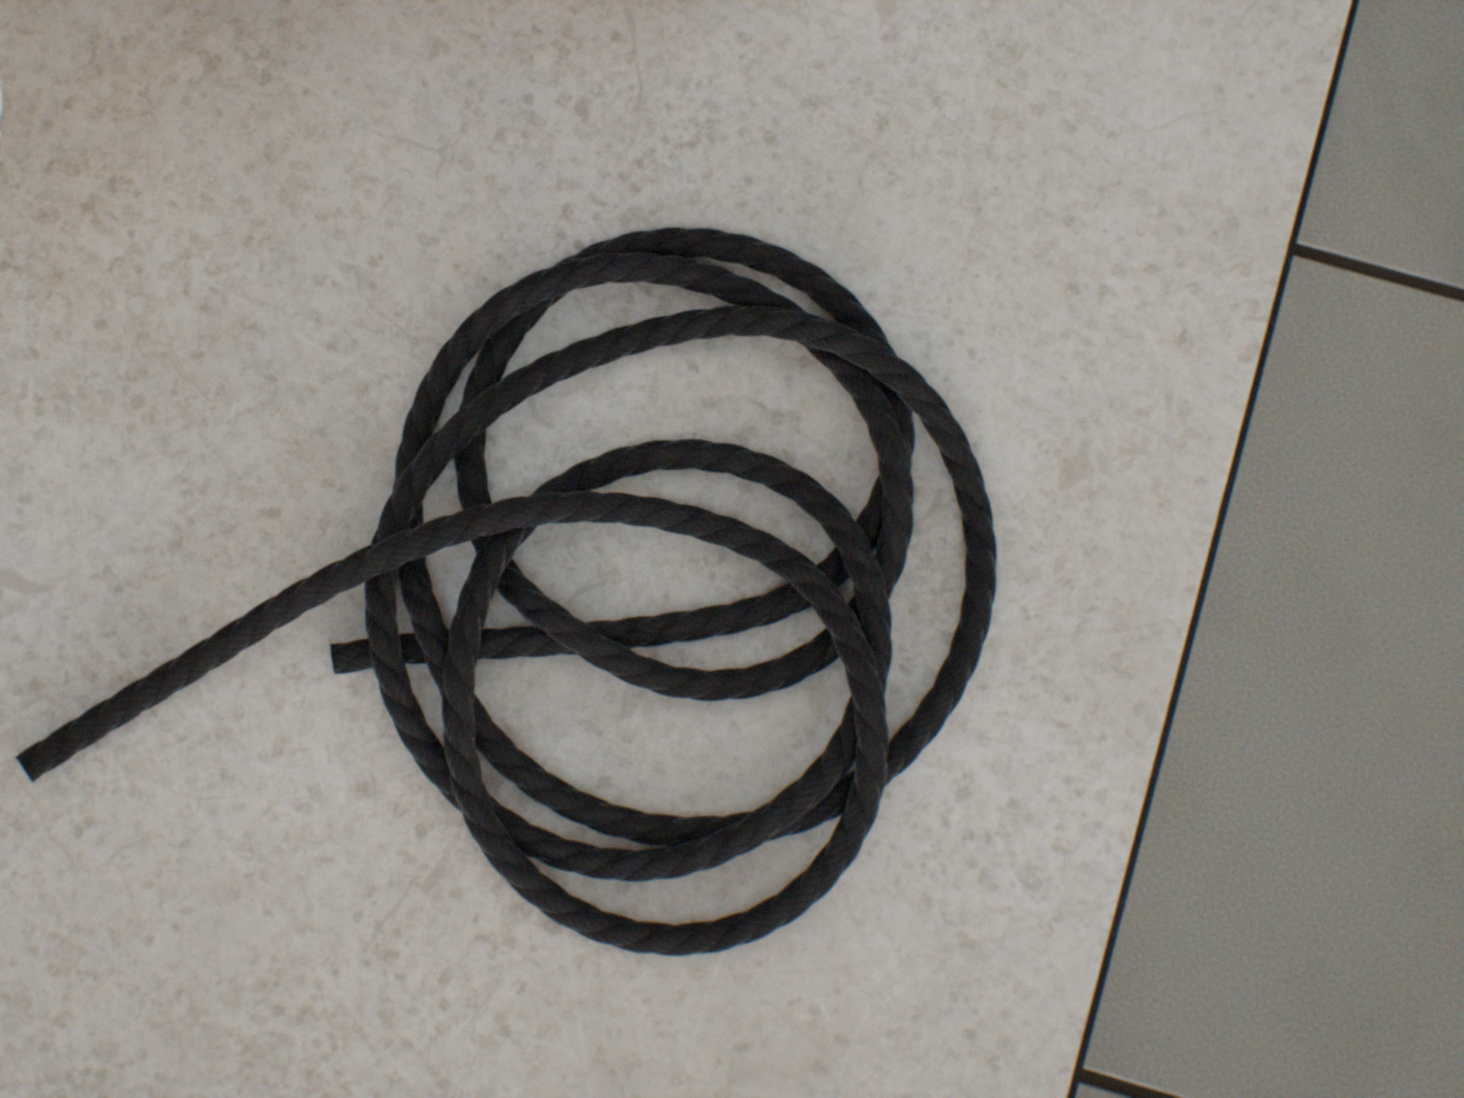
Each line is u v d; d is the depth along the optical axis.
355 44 1.170
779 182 1.156
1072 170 1.157
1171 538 1.122
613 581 1.119
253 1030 1.080
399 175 1.157
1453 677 1.763
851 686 1.088
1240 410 1.134
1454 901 1.732
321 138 1.161
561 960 1.086
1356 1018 1.716
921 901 1.090
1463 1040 1.713
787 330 1.124
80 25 1.172
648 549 1.122
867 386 1.122
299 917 1.090
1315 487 1.790
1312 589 1.776
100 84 1.166
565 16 1.172
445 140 1.160
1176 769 1.751
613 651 1.095
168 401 1.136
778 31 1.171
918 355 1.139
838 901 1.091
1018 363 1.139
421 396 1.125
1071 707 1.107
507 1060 1.078
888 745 1.086
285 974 1.085
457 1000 1.083
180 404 1.136
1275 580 1.777
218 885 1.093
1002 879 1.092
